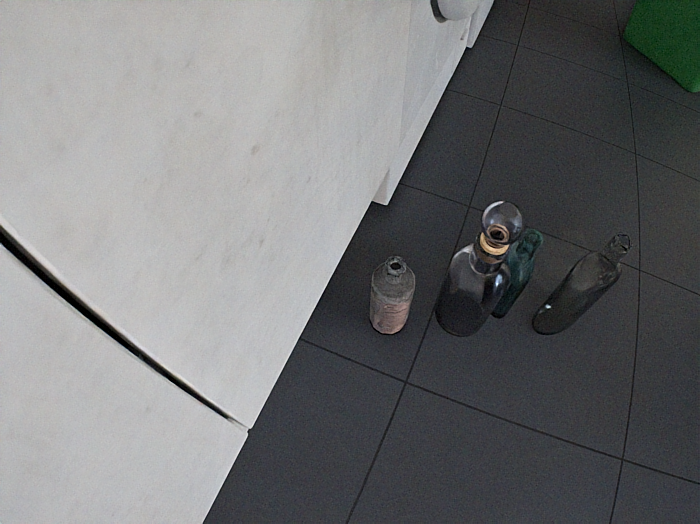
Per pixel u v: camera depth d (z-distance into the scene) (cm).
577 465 48.1
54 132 10.3
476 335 59.0
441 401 54.0
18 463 11.9
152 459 21.5
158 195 15.9
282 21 19.3
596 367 55.4
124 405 17.8
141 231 15.7
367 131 40.1
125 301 16.0
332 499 47.4
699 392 51.8
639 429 49.8
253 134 21.2
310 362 57.4
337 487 48.2
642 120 87.6
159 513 24.0
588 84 95.0
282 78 21.7
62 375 13.4
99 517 17.6
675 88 97.5
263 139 22.3
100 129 11.9
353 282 64.2
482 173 76.4
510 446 50.2
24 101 8.9
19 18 7.8
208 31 14.8
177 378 23.0
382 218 70.7
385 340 59.0
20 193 9.8
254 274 27.4
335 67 27.5
